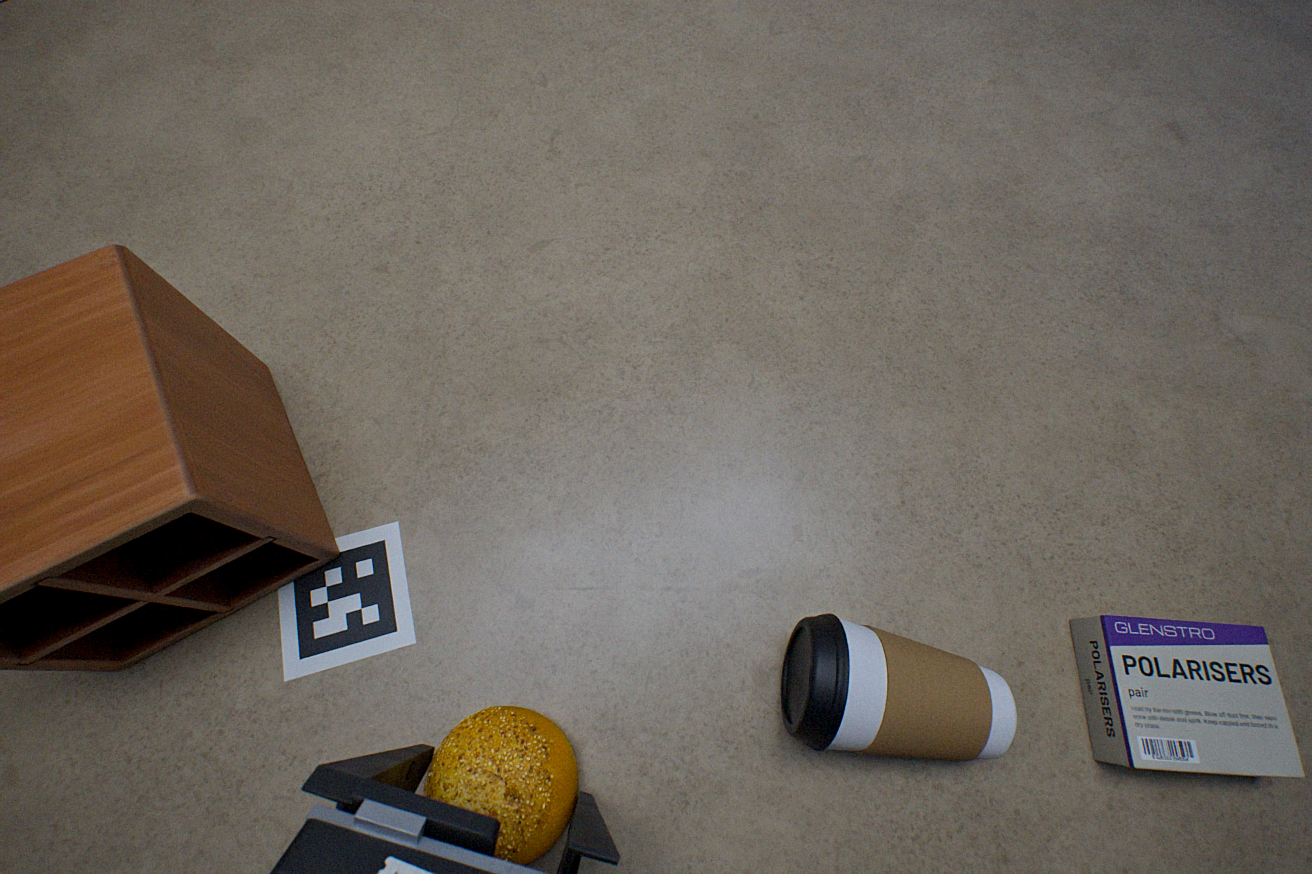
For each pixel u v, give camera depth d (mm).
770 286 441
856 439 397
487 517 369
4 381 253
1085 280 453
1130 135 514
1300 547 379
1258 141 517
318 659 335
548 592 354
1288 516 386
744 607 354
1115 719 315
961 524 377
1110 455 399
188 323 311
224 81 504
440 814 208
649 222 459
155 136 478
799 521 375
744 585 359
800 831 312
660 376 410
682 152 488
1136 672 318
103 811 304
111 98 493
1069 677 345
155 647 326
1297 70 556
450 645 340
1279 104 536
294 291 426
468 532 365
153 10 535
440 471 379
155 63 510
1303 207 490
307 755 317
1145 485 391
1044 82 536
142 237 440
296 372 402
